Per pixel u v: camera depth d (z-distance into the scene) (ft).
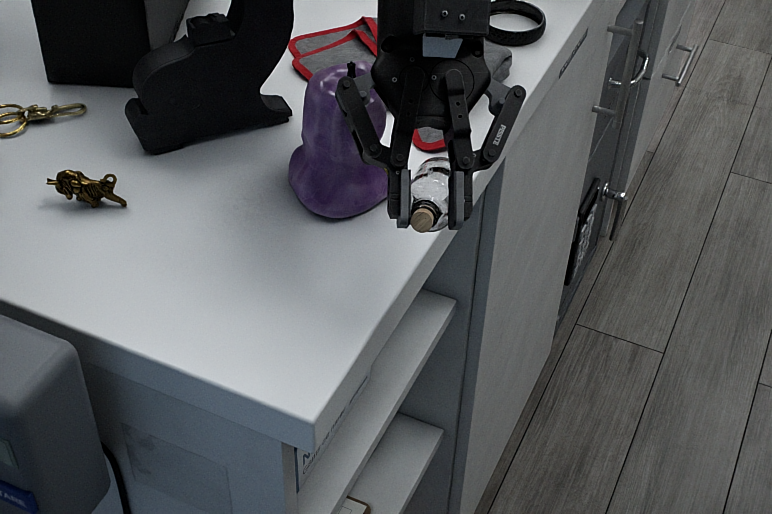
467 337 4.100
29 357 2.333
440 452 4.599
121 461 2.902
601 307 6.907
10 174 2.969
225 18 2.893
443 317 3.875
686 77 9.004
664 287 7.063
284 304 2.614
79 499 2.592
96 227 2.811
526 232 4.242
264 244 2.778
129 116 2.980
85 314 2.571
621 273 7.155
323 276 2.693
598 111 4.787
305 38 3.542
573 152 4.698
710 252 7.338
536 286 4.907
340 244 2.785
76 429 2.476
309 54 3.448
